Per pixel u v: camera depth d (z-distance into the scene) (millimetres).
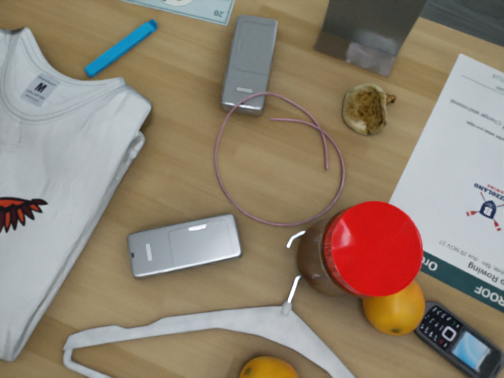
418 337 595
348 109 644
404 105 663
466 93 666
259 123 656
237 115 659
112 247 618
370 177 640
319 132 654
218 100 663
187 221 608
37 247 580
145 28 679
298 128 655
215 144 649
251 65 655
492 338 595
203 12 693
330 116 659
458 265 614
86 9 694
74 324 597
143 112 613
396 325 542
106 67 674
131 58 677
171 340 594
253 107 641
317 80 670
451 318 586
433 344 579
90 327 597
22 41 641
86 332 589
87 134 592
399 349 592
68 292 606
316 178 639
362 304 604
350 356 590
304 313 601
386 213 474
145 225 625
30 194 596
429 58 678
